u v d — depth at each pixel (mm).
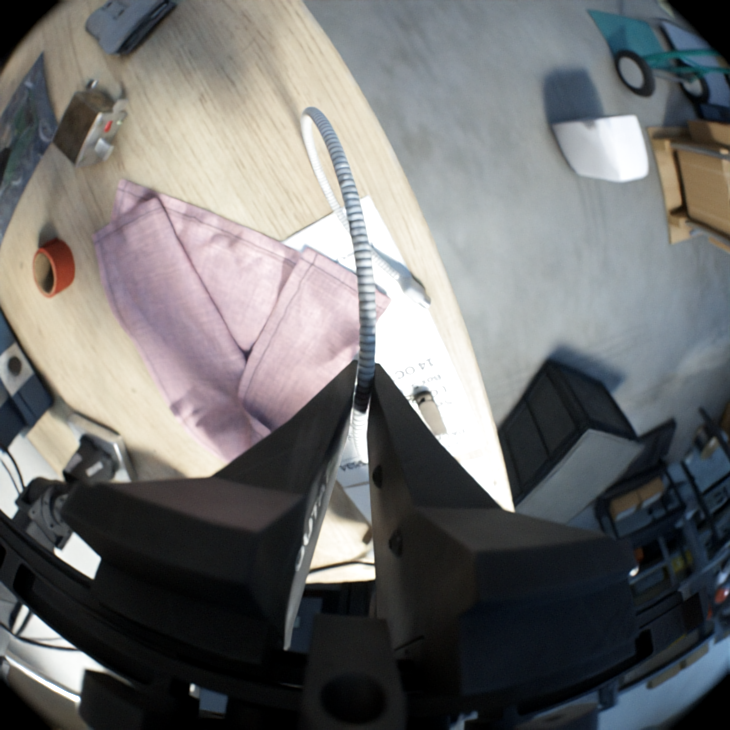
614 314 1090
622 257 955
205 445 300
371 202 174
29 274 201
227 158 161
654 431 1403
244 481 51
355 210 82
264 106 142
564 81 628
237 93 136
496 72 669
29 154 129
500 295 1112
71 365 263
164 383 260
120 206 173
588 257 983
